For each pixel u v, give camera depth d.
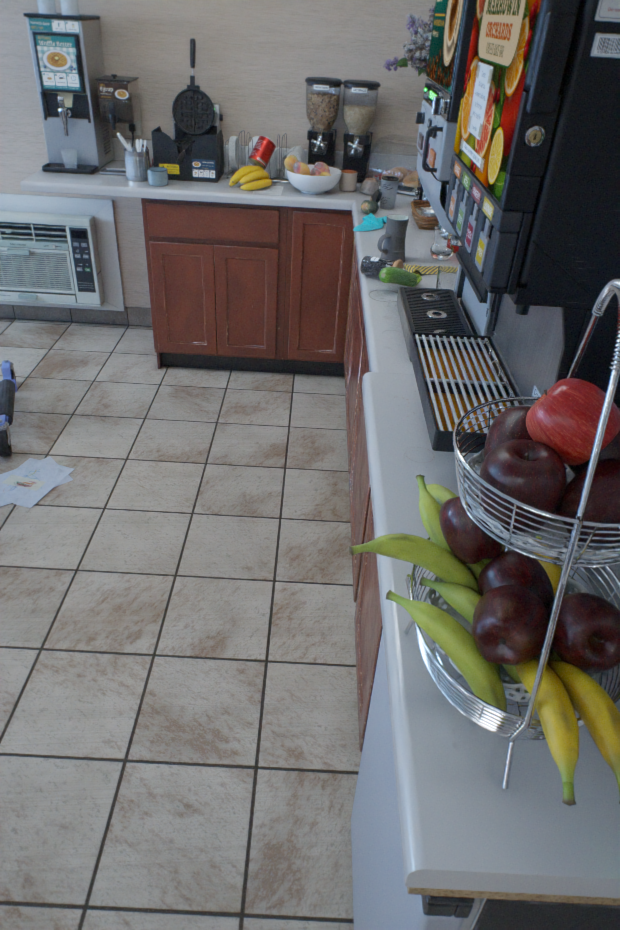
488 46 0.975
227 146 3.337
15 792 1.605
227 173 3.246
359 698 1.671
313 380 3.454
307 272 3.126
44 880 1.449
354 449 2.364
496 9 0.941
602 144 0.814
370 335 1.724
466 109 1.102
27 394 3.188
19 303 3.841
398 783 0.743
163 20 3.060
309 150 3.289
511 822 0.693
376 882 1.078
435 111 1.314
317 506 2.584
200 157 3.007
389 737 1.026
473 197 1.019
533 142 0.812
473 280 1.611
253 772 1.677
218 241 3.067
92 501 2.540
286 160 2.924
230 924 1.398
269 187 3.041
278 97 3.225
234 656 1.971
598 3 0.734
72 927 1.380
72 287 3.693
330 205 2.920
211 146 2.980
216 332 3.316
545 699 0.658
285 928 1.397
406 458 1.249
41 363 3.459
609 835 0.687
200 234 3.031
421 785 0.721
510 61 0.854
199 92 3.115
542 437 0.665
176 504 2.551
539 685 0.651
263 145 2.962
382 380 1.508
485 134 0.964
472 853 0.665
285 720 1.803
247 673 1.924
